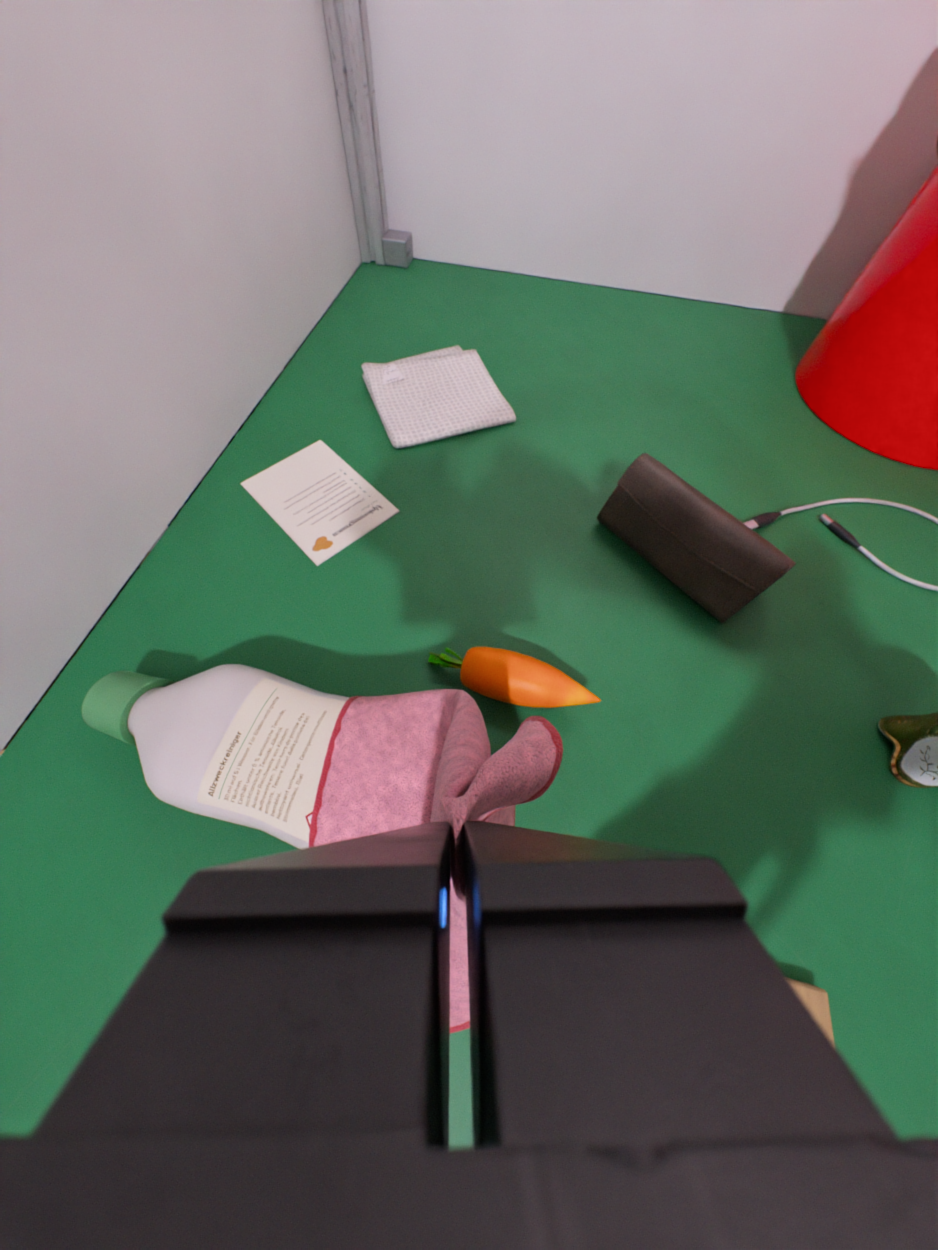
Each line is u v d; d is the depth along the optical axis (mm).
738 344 603
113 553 371
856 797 317
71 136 276
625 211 590
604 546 424
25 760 314
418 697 271
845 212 542
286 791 243
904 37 429
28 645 319
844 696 355
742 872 292
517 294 654
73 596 344
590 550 421
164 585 389
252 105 411
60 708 333
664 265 631
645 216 590
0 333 263
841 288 607
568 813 307
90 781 309
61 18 259
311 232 544
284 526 423
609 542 426
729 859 295
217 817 255
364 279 663
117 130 302
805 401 540
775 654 372
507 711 341
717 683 357
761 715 345
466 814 116
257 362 498
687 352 590
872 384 465
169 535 417
